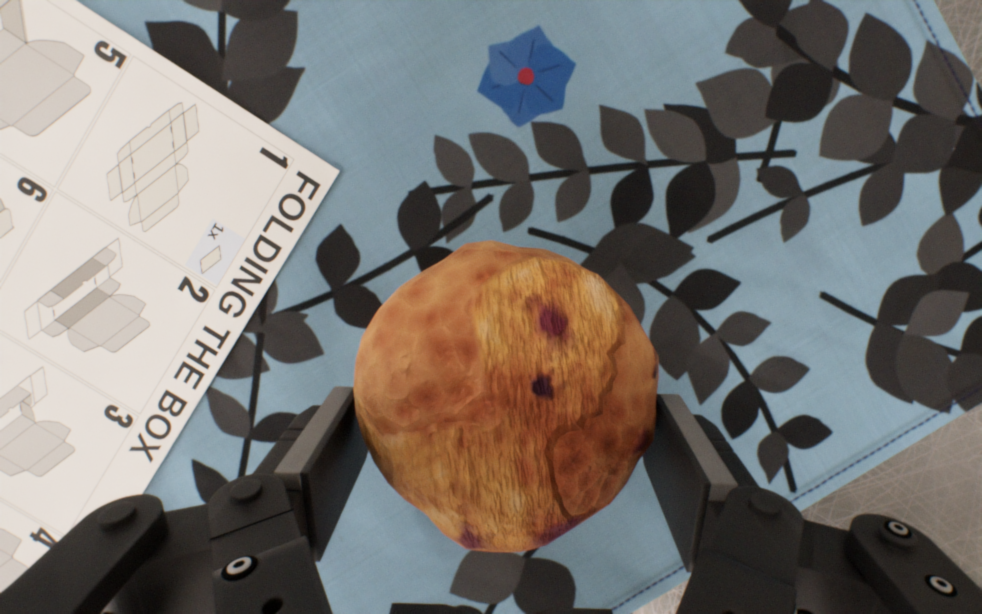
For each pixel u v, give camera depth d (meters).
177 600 0.082
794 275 0.168
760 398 0.171
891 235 0.167
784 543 0.078
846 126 0.164
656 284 0.167
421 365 0.100
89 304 0.165
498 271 0.107
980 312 0.169
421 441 0.101
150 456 0.169
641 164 0.164
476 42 0.160
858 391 0.171
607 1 0.160
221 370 0.168
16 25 0.157
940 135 0.164
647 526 0.174
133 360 0.166
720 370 0.170
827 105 0.163
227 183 0.162
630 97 0.162
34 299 0.164
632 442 0.109
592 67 0.162
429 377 0.100
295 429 0.114
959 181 0.166
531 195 0.165
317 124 0.162
